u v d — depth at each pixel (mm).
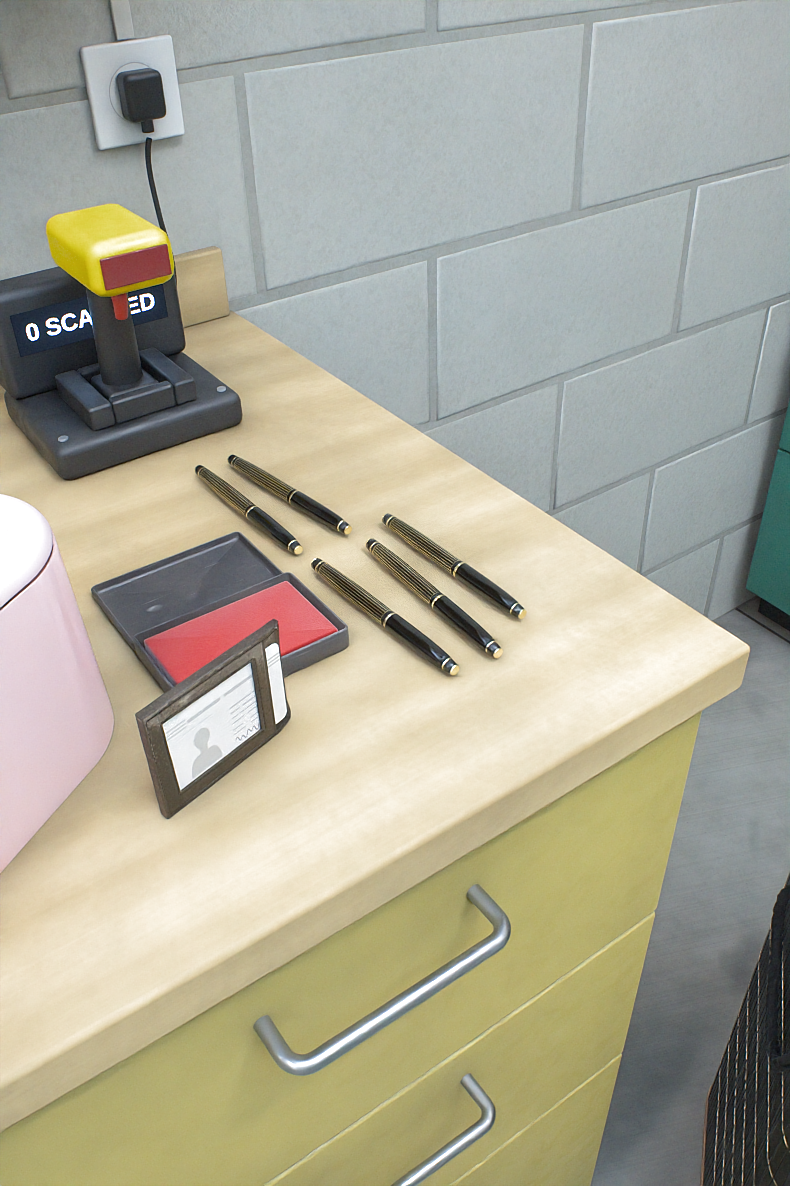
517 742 539
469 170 1132
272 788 519
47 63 829
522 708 560
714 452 1709
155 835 496
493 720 553
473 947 543
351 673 587
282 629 599
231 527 714
